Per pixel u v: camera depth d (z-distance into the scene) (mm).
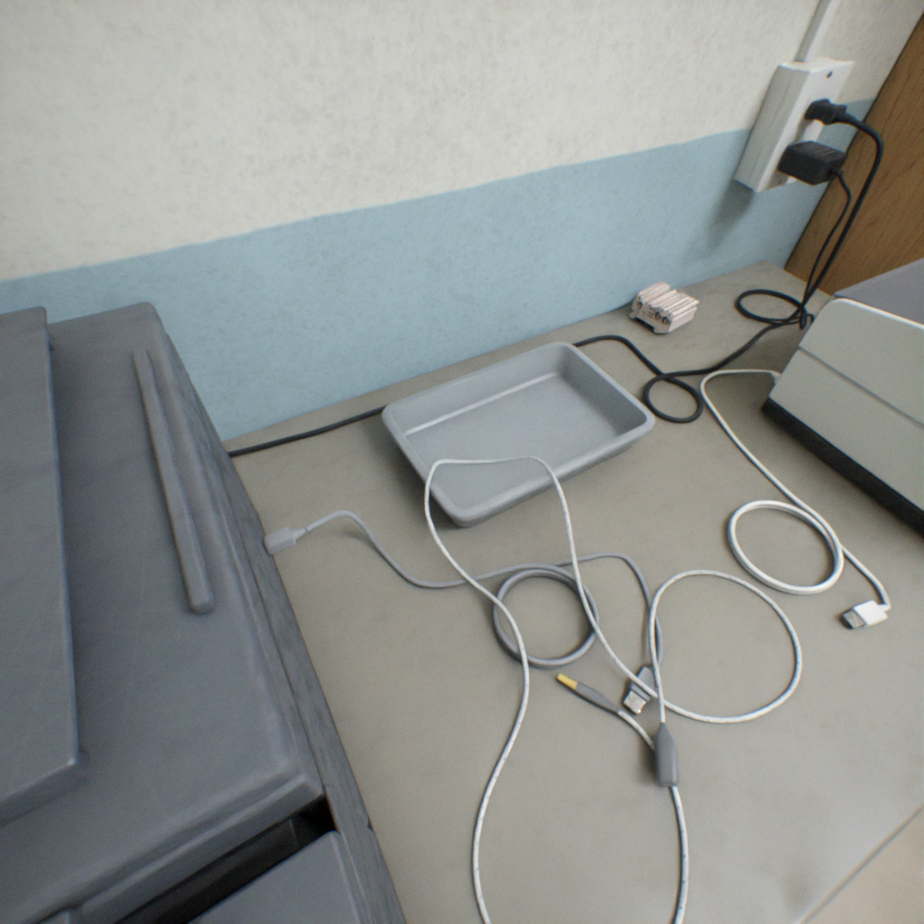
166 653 173
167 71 332
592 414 574
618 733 370
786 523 491
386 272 507
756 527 487
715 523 489
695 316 709
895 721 380
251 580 236
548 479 468
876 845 333
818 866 325
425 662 399
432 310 567
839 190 759
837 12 565
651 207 623
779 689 392
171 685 167
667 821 337
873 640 419
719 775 354
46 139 326
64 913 137
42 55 303
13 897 134
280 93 368
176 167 367
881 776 358
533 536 475
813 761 362
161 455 219
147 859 146
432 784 347
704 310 719
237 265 432
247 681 168
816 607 436
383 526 478
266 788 156
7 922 132
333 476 514
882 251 740
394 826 331
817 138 688
